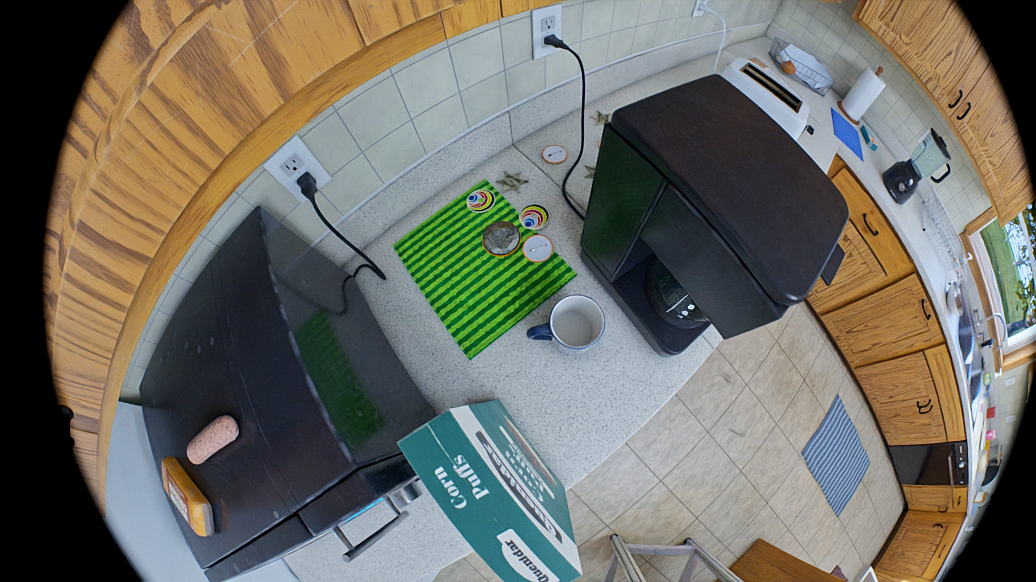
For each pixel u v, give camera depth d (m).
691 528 1.095
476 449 0.223
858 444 1.113
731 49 0.918
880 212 0.729
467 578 1.023
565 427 0.485
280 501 0.178
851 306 1.070
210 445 0.167
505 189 0.635
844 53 0.715
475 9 0.127
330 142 0.379
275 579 0.274
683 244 0.289
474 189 0.639
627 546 0.984
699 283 0.300
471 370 0.519
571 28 0.498
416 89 0.418
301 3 0.057
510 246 0.585
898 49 0.342
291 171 0.351
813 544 0.918
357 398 0.287
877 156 0.762
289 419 0.210
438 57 0.394
